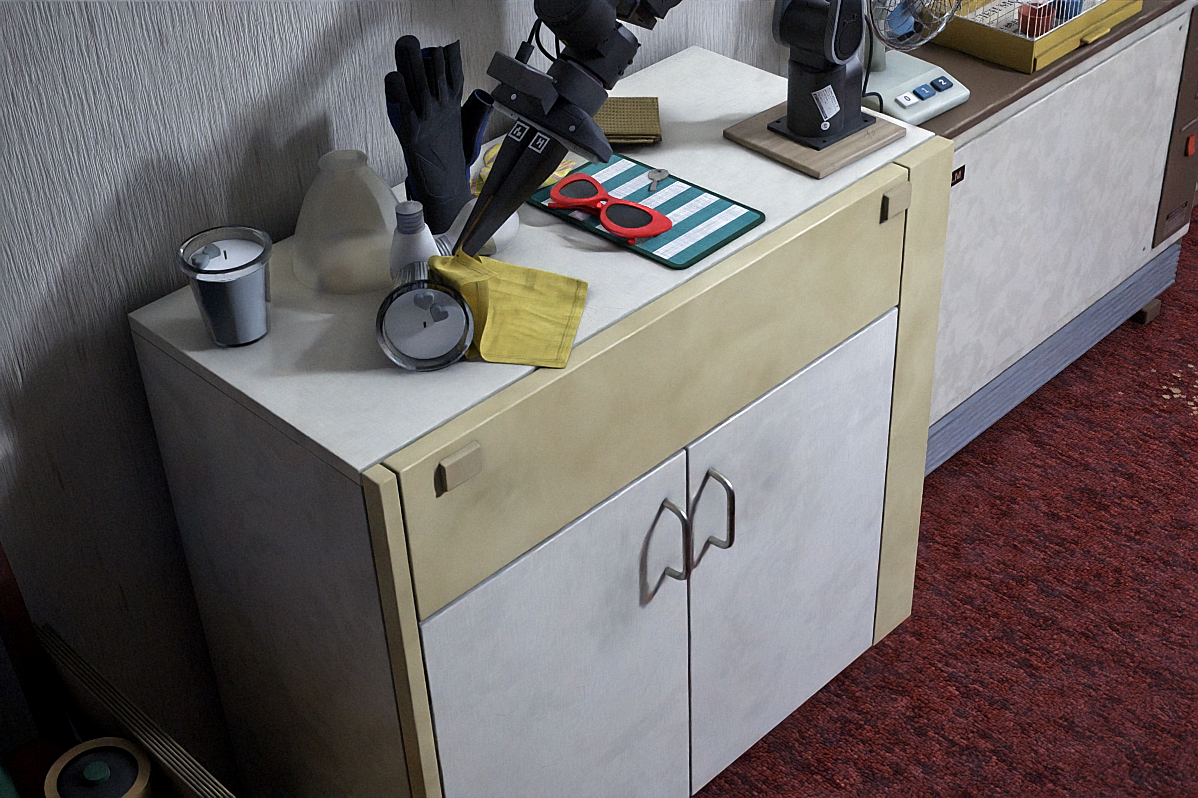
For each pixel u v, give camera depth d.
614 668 1.826
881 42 2.175
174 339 1.630
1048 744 2.218
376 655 1.600
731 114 1.973
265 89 1.708
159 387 1.694
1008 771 2.183
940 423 2.590
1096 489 2.640
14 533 1.703
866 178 1.838
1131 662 2.333
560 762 1.824
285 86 1.725
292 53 1.715
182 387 1.651
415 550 1.506
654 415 1.689
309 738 1.832
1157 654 2.343
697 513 1.821
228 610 1.835
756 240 1.745
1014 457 2.714
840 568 2.117
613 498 1.697
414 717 1.604
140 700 1.924
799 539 2.009
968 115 2.266
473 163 1.780
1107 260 2.776
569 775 1.848
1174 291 3.093
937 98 2.253
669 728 1.966
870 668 2.345
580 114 1.550
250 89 1.695
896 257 1.909
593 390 1.600
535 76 1.509
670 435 1.724
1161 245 2.931
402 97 1.657
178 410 1.684
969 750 2.216
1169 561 2.498
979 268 2.460
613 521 1.712
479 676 1.652
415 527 1.492
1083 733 2.231
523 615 1.665
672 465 1.748
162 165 1.655
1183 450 2.711
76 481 1.734
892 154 1.878
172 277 1.719
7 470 1.666
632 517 1.733
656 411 1.689
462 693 1.643
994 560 2.516
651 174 1.848
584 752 1.851
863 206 1.815
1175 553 2.512
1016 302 2.593
